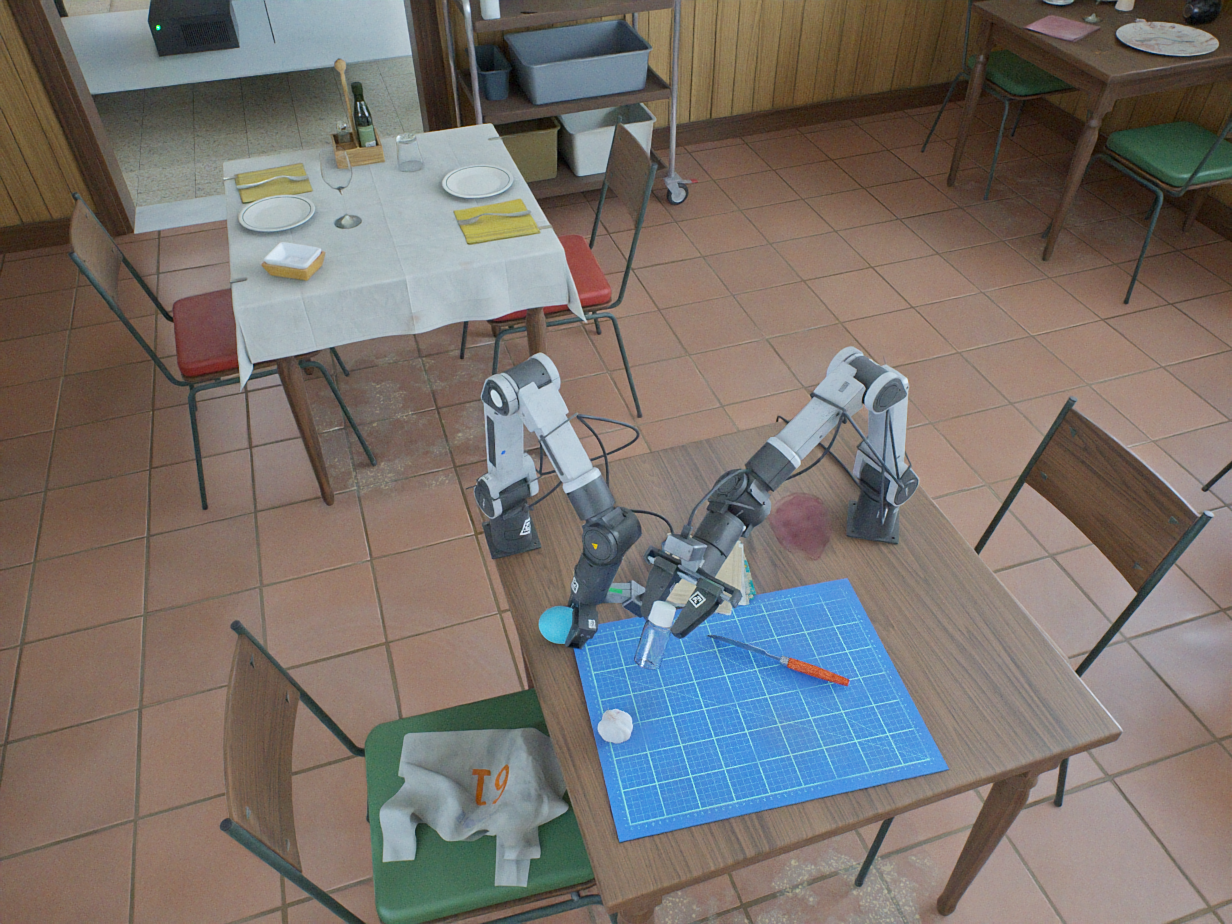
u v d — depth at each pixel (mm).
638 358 3304
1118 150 3464
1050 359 3261
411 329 2389
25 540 2713
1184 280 3609
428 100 4019
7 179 3717
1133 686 2303
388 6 5379
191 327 2675
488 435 1470
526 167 3897
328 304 2291
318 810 2101
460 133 2908
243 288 2282
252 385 3223
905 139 4549
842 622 1524
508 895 1518
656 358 3303
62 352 3380
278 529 2729
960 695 1425
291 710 1542
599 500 1325
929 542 1651
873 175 4284
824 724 1389
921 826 2053
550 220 4028
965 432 2993
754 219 4010
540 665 1476
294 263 2269
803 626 1519
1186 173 3261
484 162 2761
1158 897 1938
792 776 1329
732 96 4462
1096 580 2545
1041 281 3620
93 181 3807
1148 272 3655
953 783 1322
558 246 2405
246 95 5062
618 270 3728
